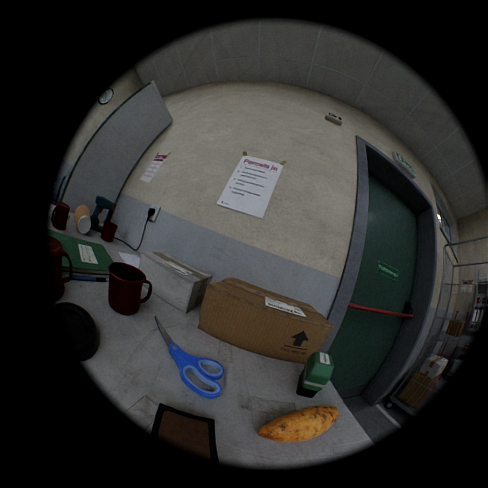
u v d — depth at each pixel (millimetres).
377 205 801
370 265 724
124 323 104
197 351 165
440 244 598
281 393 125
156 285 263
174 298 267
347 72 392
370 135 697
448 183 590
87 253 113
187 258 475
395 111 510
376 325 660
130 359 58
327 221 530
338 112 720
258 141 583
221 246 491
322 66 436
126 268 168
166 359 107
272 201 530
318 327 241
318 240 515
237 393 106
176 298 268
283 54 378
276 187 541
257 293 339
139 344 95
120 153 338
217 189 526
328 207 541
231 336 234
